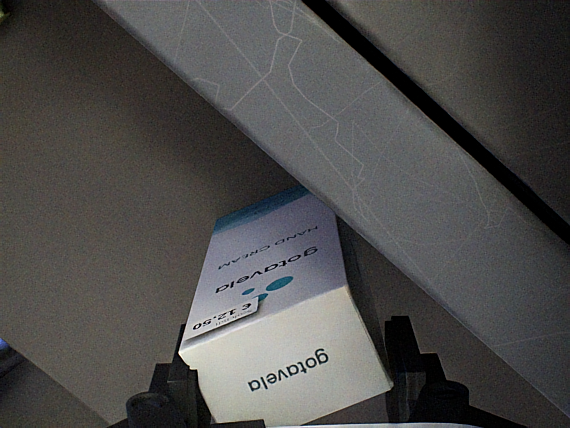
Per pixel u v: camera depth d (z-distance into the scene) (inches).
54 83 15.07
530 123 4.85
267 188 15.46
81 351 16.21
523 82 4.80
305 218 13.19
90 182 15.47
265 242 12.87
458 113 4.85
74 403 43.99
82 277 15.88
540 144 4.88
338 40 4.89
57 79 15.05
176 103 15.13
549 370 5.32
